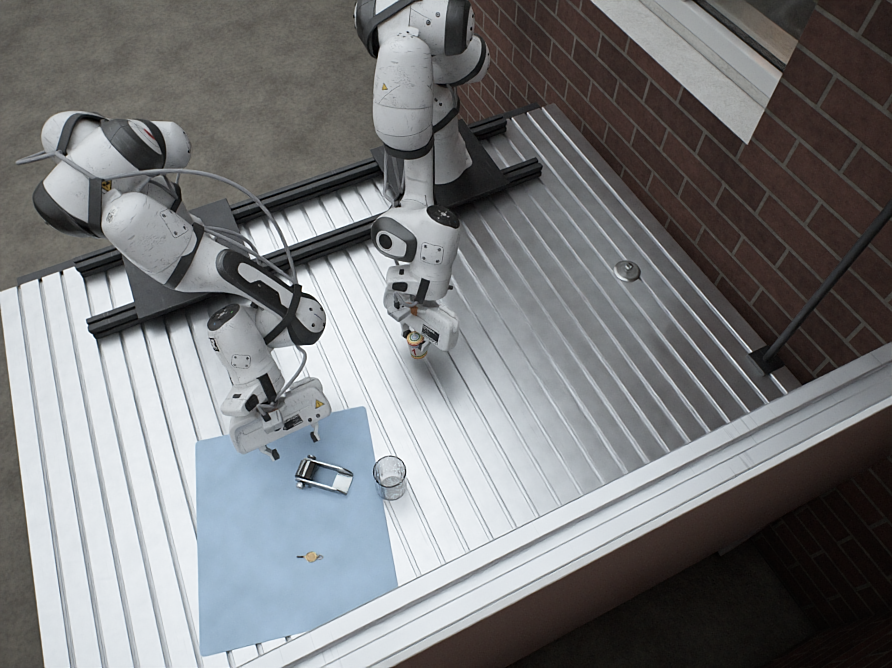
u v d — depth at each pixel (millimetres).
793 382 1443
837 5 1120
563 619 828
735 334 1517
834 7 1126
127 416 1431
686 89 1541
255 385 1188
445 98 1555
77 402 1452
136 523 1307
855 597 1690
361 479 1340
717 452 519
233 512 1308
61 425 1422
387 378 1469
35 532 1297
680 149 1641
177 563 1270
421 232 1236
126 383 1476
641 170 1828
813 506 1704
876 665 1155
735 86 1543
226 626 1194
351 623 448
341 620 449
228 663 1163
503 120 1870
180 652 1174
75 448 1393
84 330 1556
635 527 480
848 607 1732
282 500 1320
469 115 2833
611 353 1492
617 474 1337
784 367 1463
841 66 1156
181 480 1350
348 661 436
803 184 1332
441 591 467
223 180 1068
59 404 1452
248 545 1272
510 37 2226
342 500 1317
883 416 578
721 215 1596
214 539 1280
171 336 1556
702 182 1613
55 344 1536
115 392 1464
